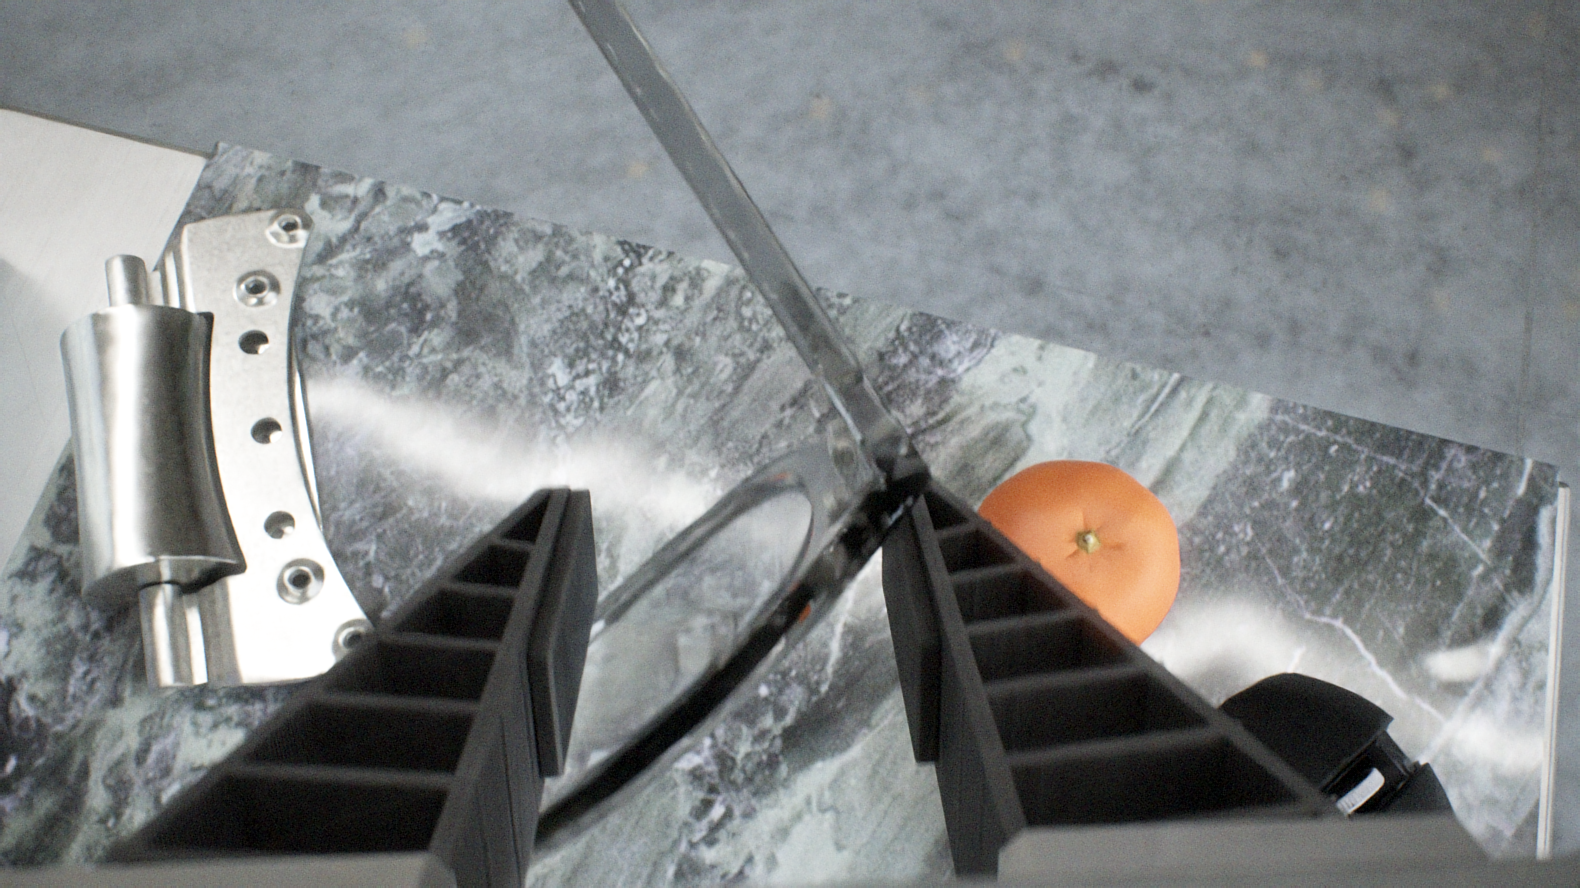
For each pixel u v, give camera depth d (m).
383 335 0.387
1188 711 0.100
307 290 0.391
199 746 0.344
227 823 0.094
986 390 0.384
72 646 0.352
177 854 0.085
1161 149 1.422
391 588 0.360
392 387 0.381
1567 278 1.376
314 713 0.103
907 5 1.482
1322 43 1.475
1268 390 1.323
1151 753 0.095
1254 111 1.441
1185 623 0.361
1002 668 0.112
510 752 0.104
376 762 0.103
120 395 0.352
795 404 0.381
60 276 0.392
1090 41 1.470
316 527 0.358
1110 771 0.095
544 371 0.384
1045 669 0.114
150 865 0.085
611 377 0.383
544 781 0.119
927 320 0.392
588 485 0.371
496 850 0.098
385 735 0.102
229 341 0.374
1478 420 1.316
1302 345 1.342
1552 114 1.448
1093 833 0.081
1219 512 0.372
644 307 0.391
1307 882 0.060
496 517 0.368
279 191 0.403
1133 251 1.377
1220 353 1.337
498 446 0.375
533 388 0.382
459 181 1.390
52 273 0.393
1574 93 1.458
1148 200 1.399
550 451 0.375
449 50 1.448
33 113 0.414
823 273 1.360
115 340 0.356
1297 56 1.468
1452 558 0.369
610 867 0.335
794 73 1.447
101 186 0.403
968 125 1.427
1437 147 1.430
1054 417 0.382
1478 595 0.365
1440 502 0.375
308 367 0.382
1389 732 0.351
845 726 0.349
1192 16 1.485
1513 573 0.368
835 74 1.447
